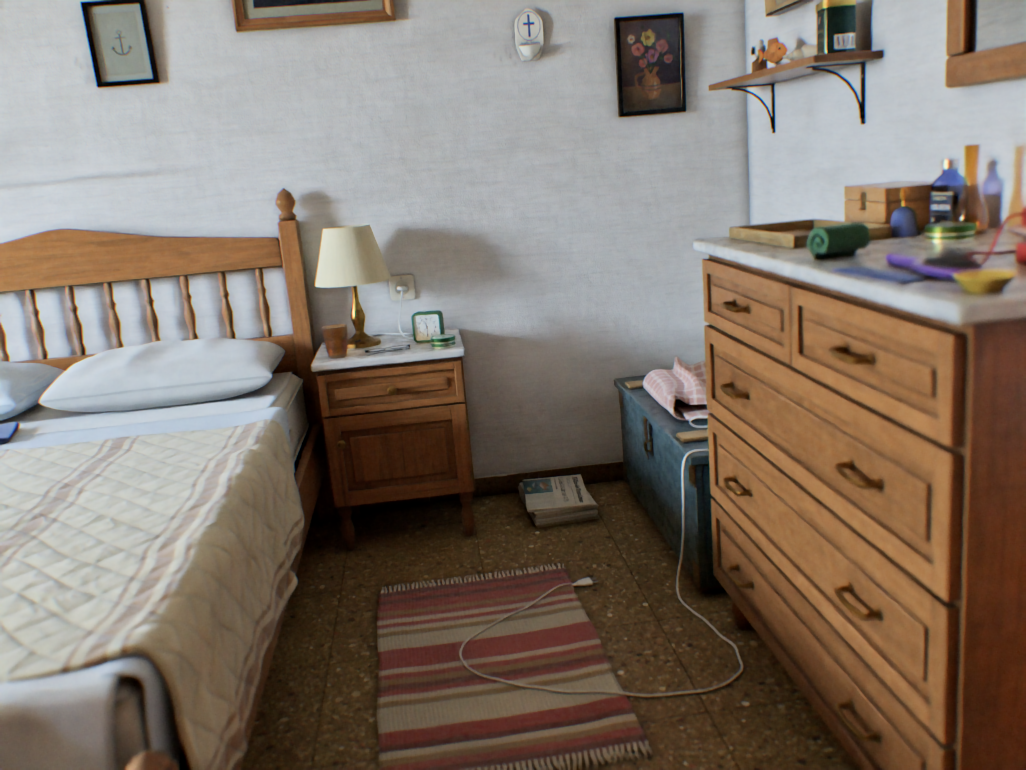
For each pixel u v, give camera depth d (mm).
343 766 1829
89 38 2769
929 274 1261
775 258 1619
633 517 2946
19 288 2867
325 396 2730
